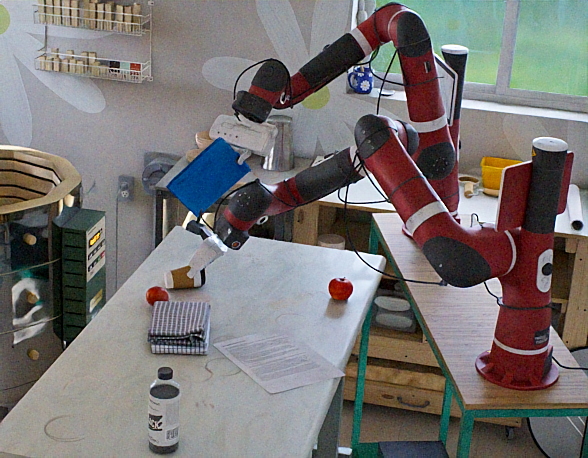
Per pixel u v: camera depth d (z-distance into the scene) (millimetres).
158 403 2464
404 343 4568
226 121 3382
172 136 4999
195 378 2818
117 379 2792
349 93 4771
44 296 4168
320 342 3027
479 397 2873
